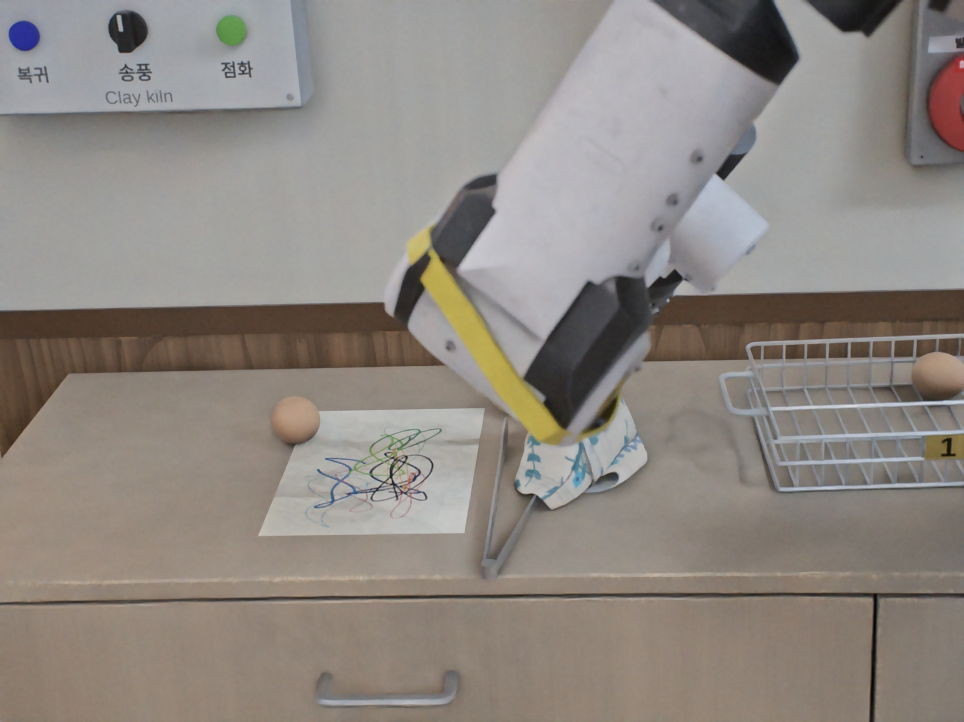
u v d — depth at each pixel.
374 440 1.445
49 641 1.265
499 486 1.339
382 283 1.575
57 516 1.343
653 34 0.738
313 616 1.242
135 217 1.565
